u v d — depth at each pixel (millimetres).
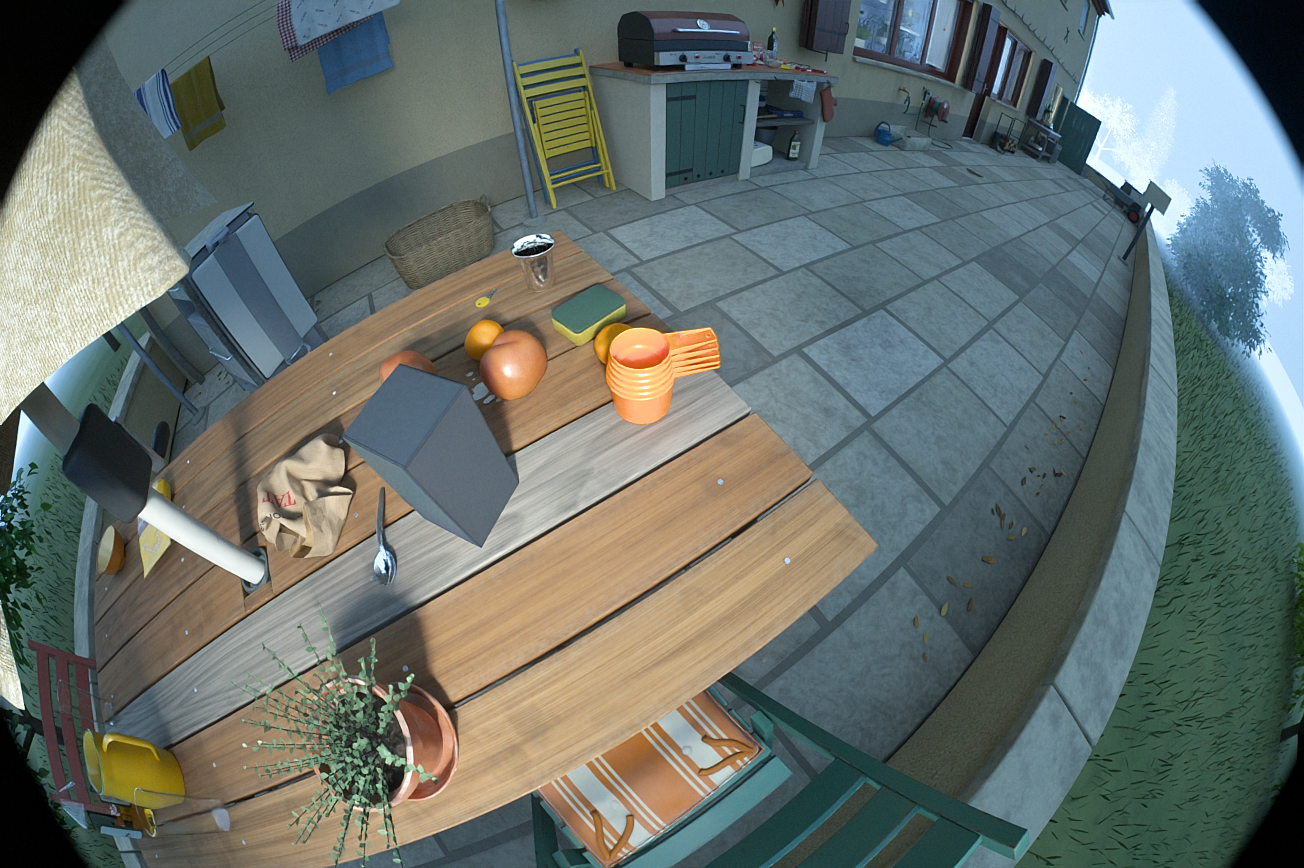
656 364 476
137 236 87
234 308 971
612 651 383
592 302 595
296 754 288
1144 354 1249
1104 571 634
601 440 508
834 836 278
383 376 457
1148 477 760
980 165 3707
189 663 311
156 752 179
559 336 604
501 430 516
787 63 2202
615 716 350
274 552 417
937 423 1435
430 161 1867
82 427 130
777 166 2578
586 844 459
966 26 2577
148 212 90
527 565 427
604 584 418
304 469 424
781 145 2758
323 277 1939
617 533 447
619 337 464
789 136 2640
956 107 3731
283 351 1252
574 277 682
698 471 486
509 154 2124
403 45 1221
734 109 2007
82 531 596
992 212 2734
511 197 2369
